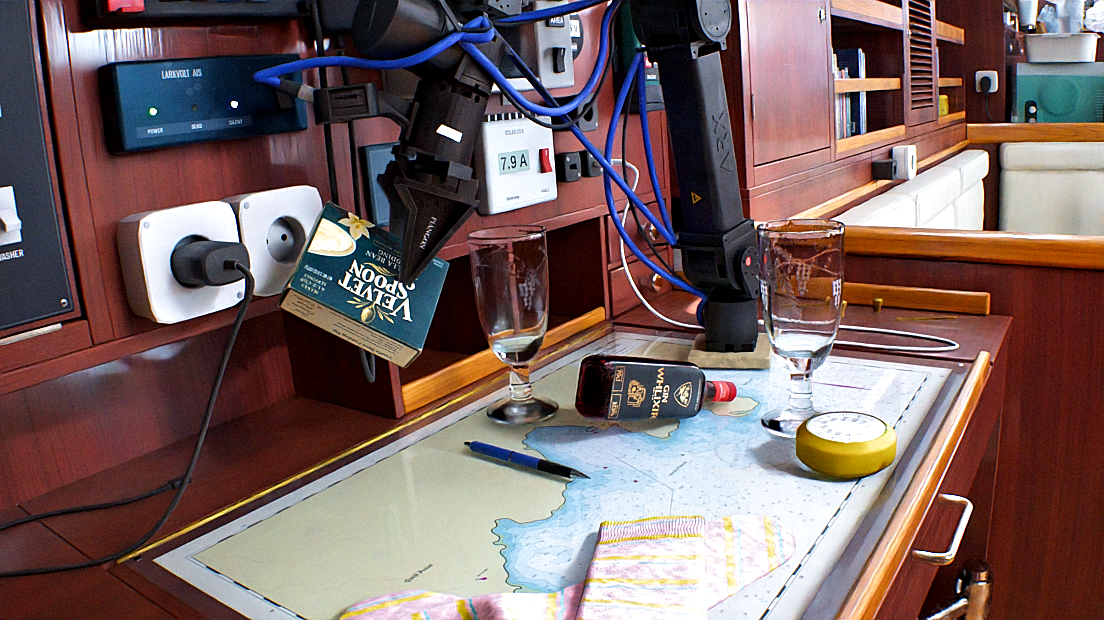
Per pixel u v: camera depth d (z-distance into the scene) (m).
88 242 0.555
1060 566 1.058
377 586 0.536
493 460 0.724
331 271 0.597
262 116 0.640
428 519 0.625
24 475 0.676
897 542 0.492
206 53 0.620
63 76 0.527
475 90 0.635
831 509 0.588
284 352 0.910
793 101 1.390
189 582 0.548
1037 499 1.061
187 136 0.588
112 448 0.748
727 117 0.841
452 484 0.682
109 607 0.512
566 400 0.857
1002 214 2.936
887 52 2.093
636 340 1.047
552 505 0.634
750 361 0.893
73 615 0.501
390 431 0.802
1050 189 2.835
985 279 1.044
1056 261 0.977
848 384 0.833
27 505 0.669
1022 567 1.092
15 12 0.492
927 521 0.574
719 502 0.616
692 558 0.515
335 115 0.594
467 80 0.615
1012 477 1.077
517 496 0.653
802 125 1.435
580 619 0.446
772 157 1.325
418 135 0.618
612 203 0.838
